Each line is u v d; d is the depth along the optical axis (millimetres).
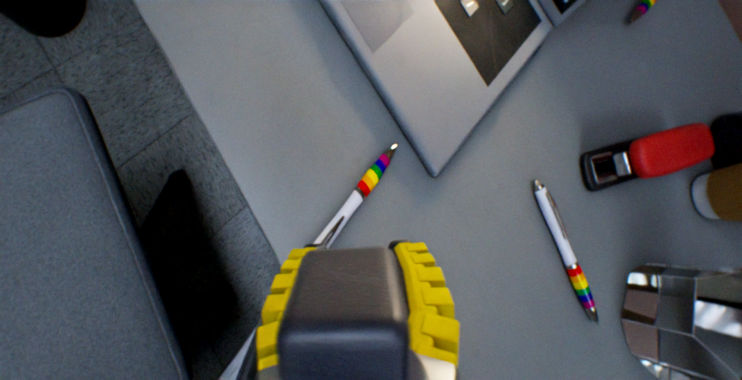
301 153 270
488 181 311
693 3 422
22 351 414
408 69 288
